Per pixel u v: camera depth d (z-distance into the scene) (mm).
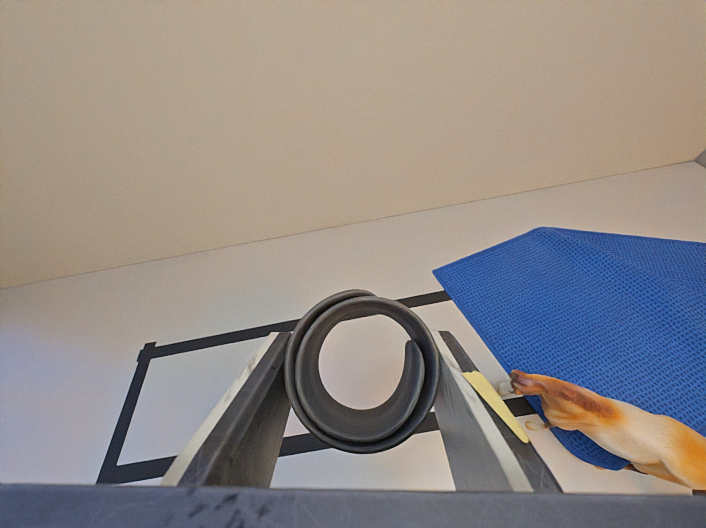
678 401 337
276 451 73
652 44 391
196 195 483
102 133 381
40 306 558
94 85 336
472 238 533
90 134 380
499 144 488
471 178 543
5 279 582
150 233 538
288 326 464
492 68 386
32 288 592
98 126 373
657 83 439
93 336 498
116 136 387
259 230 574
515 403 358
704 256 450
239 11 302
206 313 500
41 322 532
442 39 350
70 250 544
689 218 502
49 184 429
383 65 364
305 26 320
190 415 396
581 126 483
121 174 433
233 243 594
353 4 311
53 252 541
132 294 548
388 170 499
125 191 457
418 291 476
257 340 455
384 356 415
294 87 369
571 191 578
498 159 515
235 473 50
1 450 398
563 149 518
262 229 573
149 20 298
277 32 321
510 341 404
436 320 440
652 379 354
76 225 498
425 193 557
